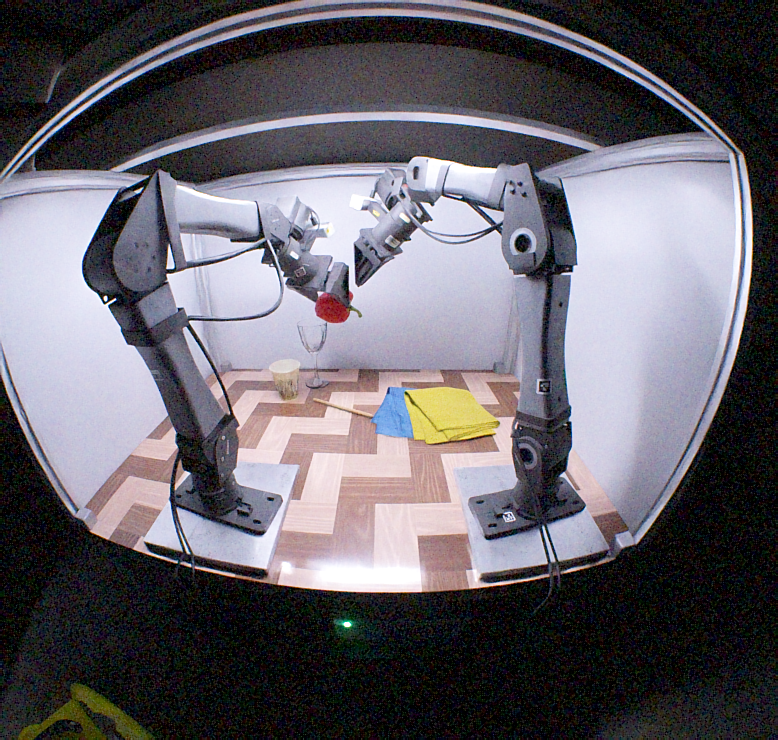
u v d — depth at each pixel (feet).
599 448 1.523
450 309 2.757
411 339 2.895
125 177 1.380
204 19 0.292
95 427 1.433
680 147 0.602
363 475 1.700
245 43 1.717
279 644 2.059
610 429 1.436
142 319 0.807
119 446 1.638
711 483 3.773
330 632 2.218
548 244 0.910
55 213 0.961
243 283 2.695
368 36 1.743
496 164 2.294
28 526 2.227
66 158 2.040
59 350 1.158
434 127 2.184
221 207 1.057
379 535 1.321
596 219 1.454
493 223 1.335
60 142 1.863
